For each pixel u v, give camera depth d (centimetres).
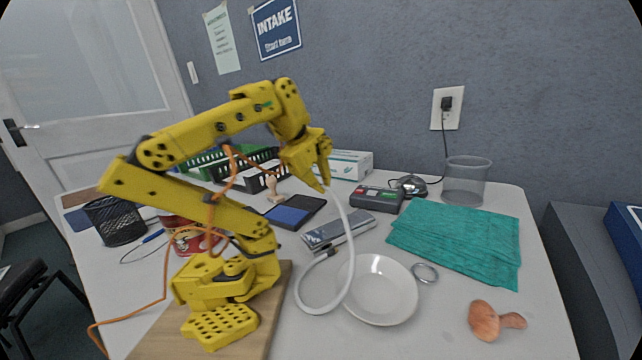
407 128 66.5
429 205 45.0
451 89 55.9
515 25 45.8
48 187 118.2
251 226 21.9
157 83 135.7
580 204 50.3
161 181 16.4
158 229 51.7
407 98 63.3
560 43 43.1
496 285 27.6
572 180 49.6
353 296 27.9
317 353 23.0
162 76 135.5
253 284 27.0
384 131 71.2
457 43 52.4
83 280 38.1
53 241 197.0
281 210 50.6
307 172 28.1
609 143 44.1
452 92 56.0
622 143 42.9
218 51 106.0
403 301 26.1
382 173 69.3
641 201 44.0
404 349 22.5
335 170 67.6
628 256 32.1
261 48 89.1
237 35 94.5
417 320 25.1
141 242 46.3
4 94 100.6
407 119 65.5
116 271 39.2
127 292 34.2
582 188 49.1
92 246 48.0
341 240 38.3
